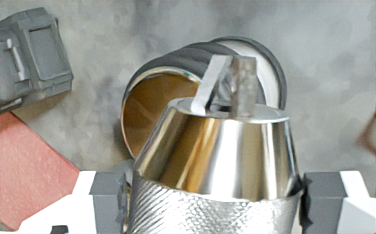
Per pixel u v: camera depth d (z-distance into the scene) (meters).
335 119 0.328
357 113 0.319
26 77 0.406
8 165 0.552
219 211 0.156
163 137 0.165
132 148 0.330
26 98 0.435
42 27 0.419
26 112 0.504
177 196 0.159
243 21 0.339
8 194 0.572
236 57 0.161
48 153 0.505
